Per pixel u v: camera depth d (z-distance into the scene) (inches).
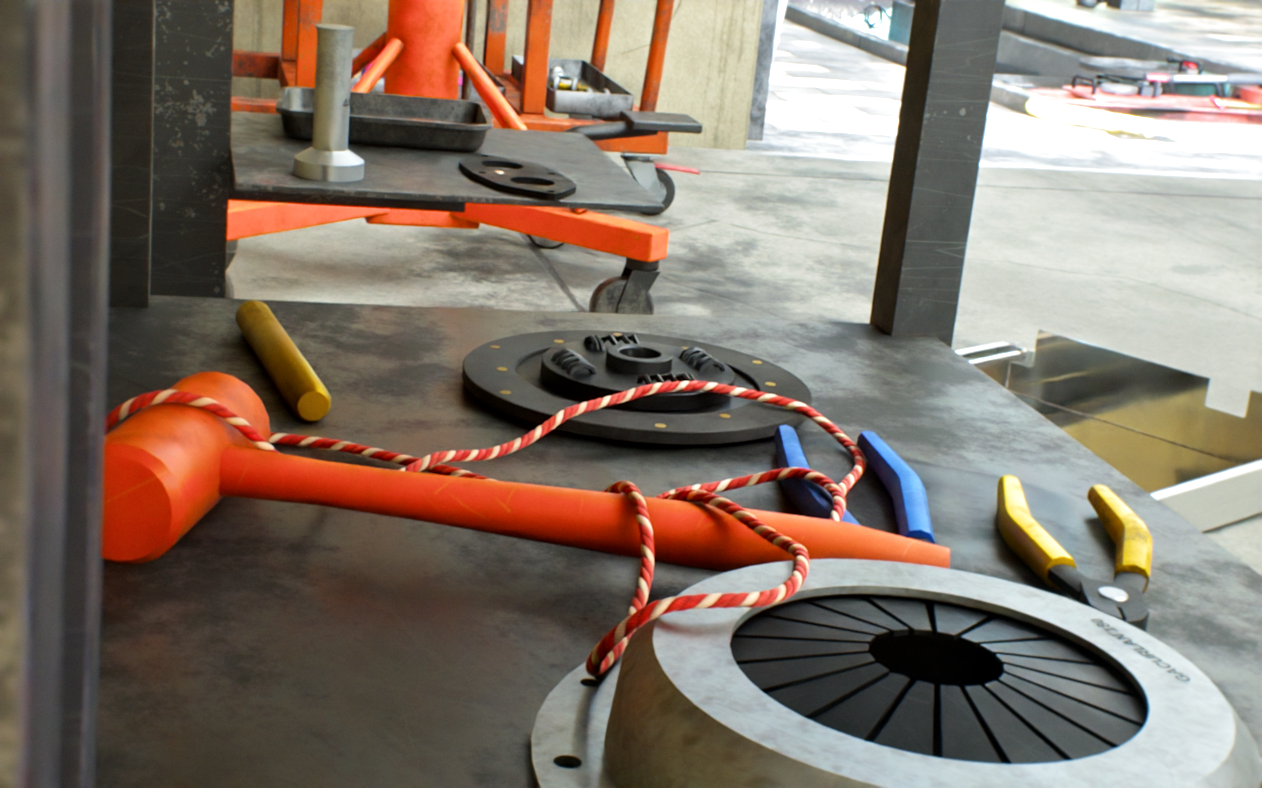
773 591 25.20
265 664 25.88
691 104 143.98
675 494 30.15
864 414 39.75
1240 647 29.73
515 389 37.68
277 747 23.71
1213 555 33.56
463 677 26.04
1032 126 172.59
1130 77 218.91
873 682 23.28
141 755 23.24
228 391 31.54
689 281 102.48
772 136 153.83
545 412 36.42
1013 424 40.06
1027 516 32.81
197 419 30.07
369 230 107.08
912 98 45.45
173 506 28.34
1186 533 34.53
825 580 26.35
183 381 31.85
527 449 35.54
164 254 60.66
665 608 24.49
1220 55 250.95
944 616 25.70
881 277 47.01
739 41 143.31
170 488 28.30
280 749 23.66
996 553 32.61
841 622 25.01
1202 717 23.33
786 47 217.78
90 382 10.03
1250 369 95.18
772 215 122.25
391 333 42.34
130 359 38.65
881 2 317.00
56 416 6.23
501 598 28.74
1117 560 31.65
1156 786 21.48
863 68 204.65
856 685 23.14
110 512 28.48
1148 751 22.30
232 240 84.20
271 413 36.17
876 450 35.82
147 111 41.21
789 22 246.30
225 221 60.74
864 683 23.17
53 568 6.36
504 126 100.20
